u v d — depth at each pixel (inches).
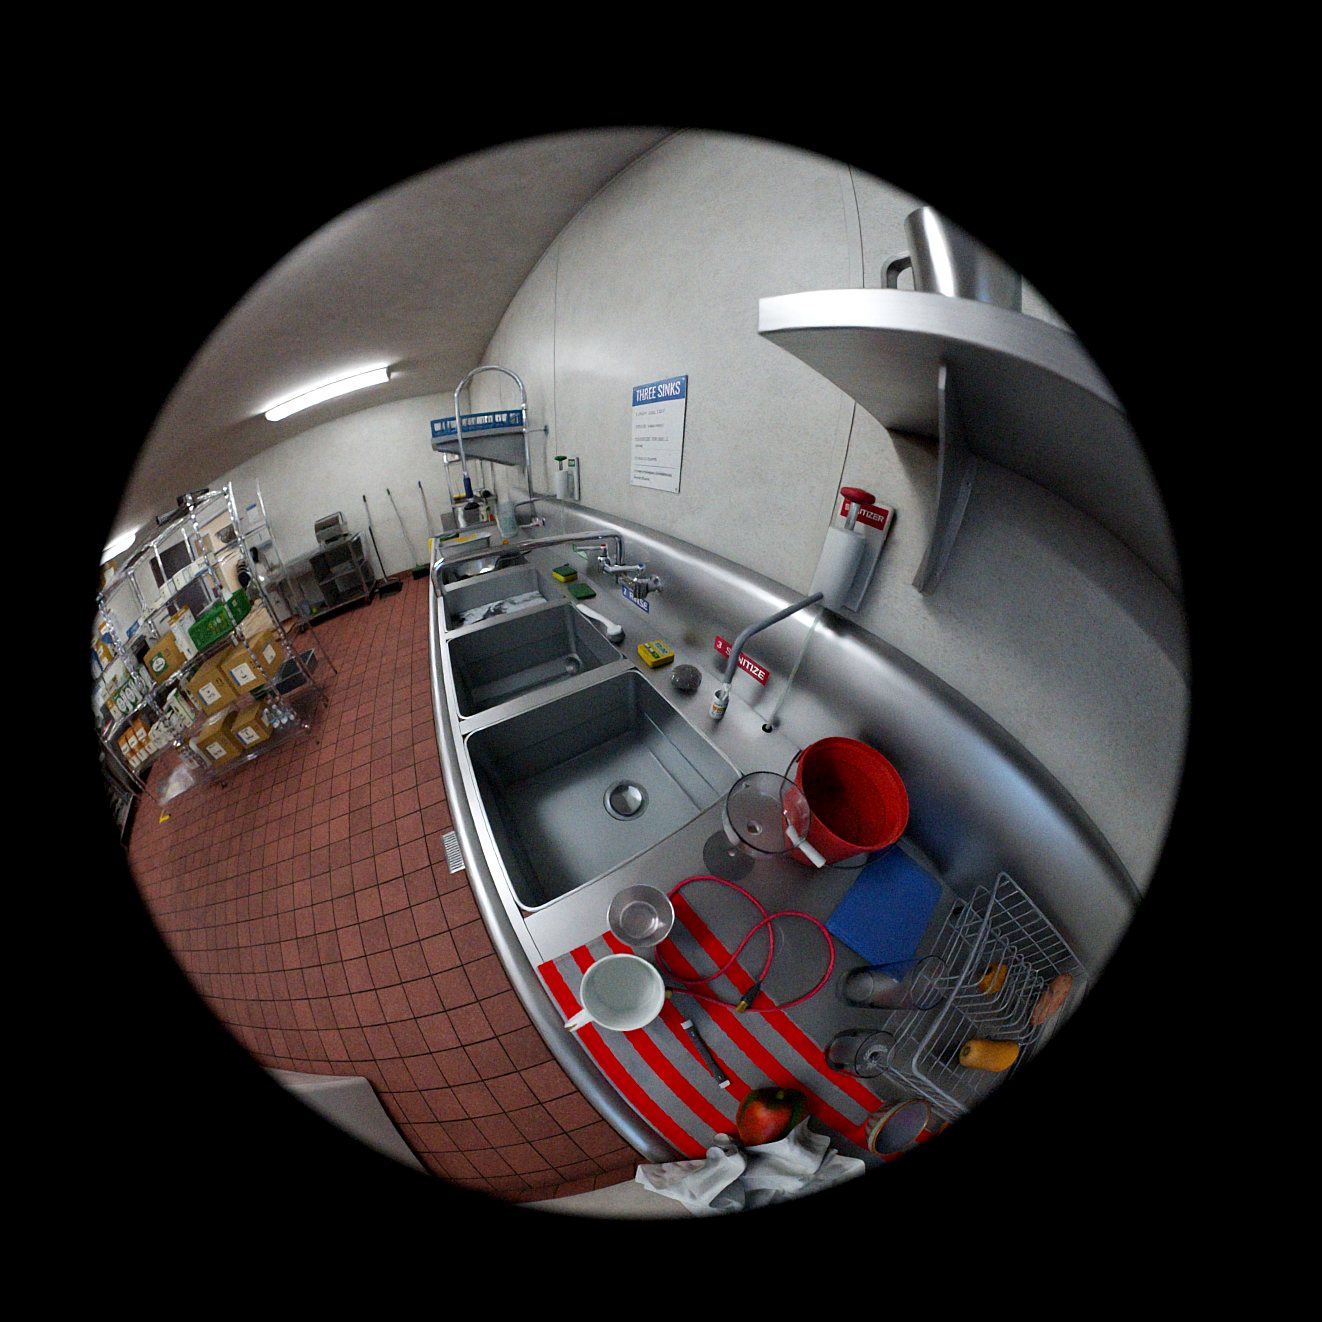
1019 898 6.31
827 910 12.21
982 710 10.39
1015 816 7.67
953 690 11.62
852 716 16.63
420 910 33.65
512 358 45.74
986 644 9.66
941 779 11.92
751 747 21.44
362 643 91.13
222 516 86.18
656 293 14.83
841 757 15.78
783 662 20.28
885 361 3.80
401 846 41.48
